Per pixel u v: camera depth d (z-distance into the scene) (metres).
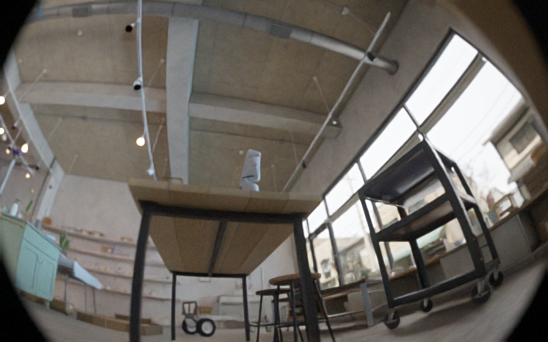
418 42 2.723
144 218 0.882
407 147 3.004
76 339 0.646
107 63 3.182
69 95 3.117
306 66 3.823
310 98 4.401
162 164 5.540
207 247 1.451
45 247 1.482
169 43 2.782
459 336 0.452
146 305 4.282
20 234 1.131
